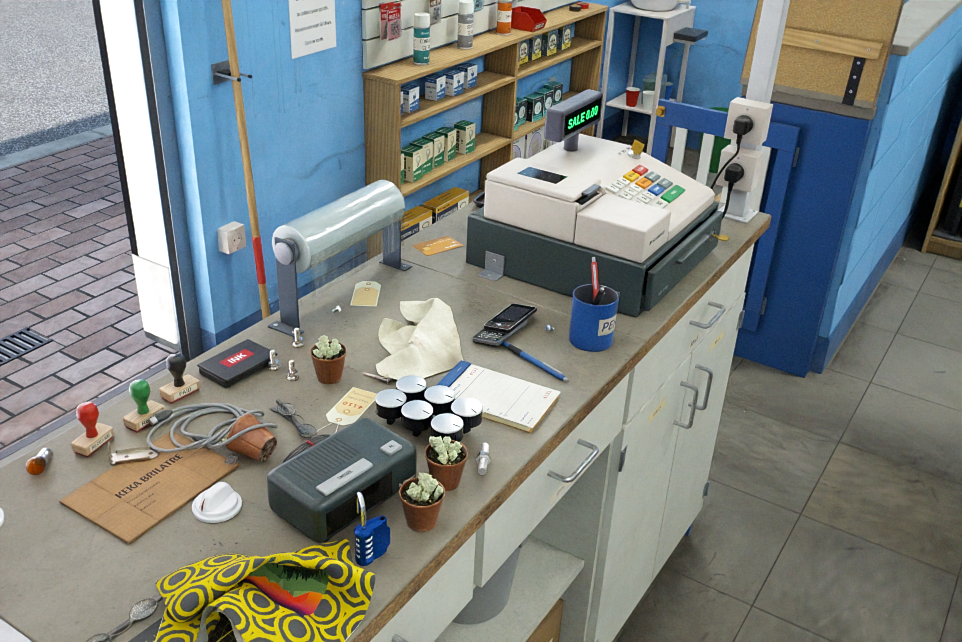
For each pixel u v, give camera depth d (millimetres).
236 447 1242
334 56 3120
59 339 3241
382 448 1178
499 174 1685
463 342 1539
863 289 3497
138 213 3000
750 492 2673
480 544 1286
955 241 4024
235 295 3064
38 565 1080
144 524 1138
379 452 1176
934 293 3781
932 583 2391
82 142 4909
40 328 3300
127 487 1195
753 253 3119
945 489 2717
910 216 4113
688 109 3009
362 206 1585
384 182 1657
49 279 3609
